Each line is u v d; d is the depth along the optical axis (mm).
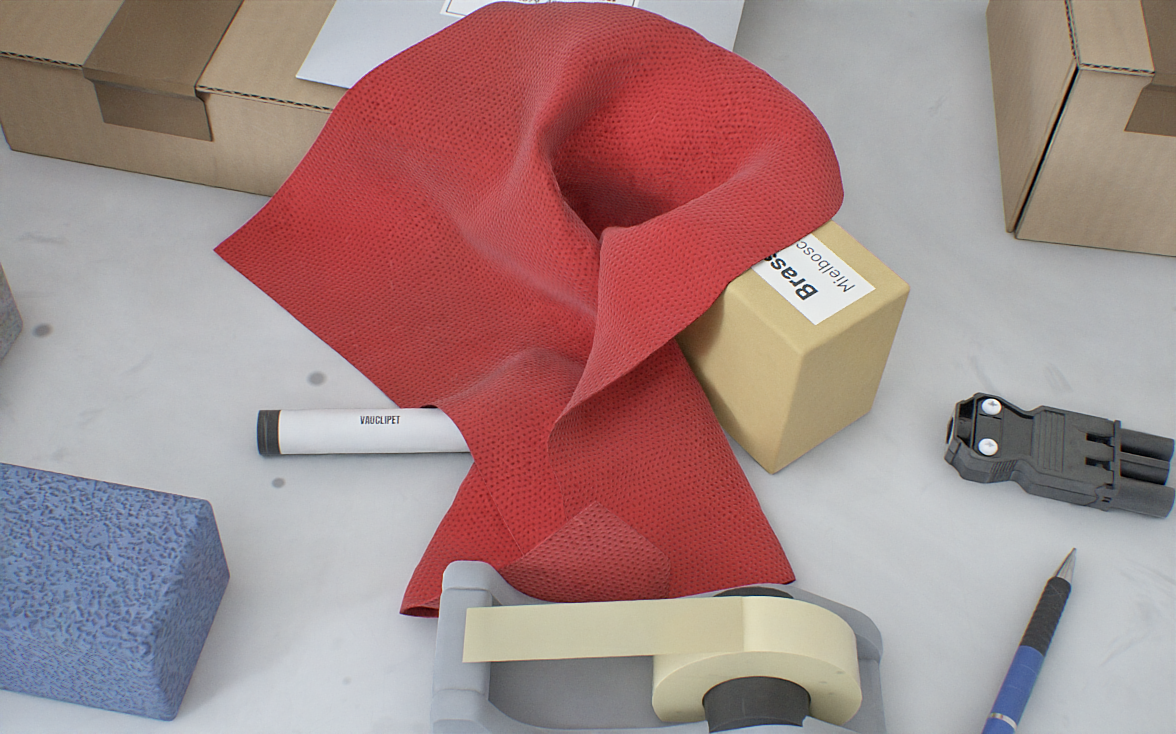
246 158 643
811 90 723
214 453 572
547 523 548
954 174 691
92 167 666
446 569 483
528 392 565
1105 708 523
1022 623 543
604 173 598
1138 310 643
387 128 602
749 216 554
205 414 583
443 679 457
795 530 563
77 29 627
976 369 617
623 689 494
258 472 567
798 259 547
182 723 502
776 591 483
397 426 564
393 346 608
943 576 554
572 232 570
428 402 590
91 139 653
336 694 512
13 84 636
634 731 471
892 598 546
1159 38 593
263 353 604
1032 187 684
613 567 497
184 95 612
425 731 505
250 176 651
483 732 454
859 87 726
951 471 584
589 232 579
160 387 591
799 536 561
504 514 546
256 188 656
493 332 615
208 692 510
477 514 547
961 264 655
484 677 460
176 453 571
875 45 747
